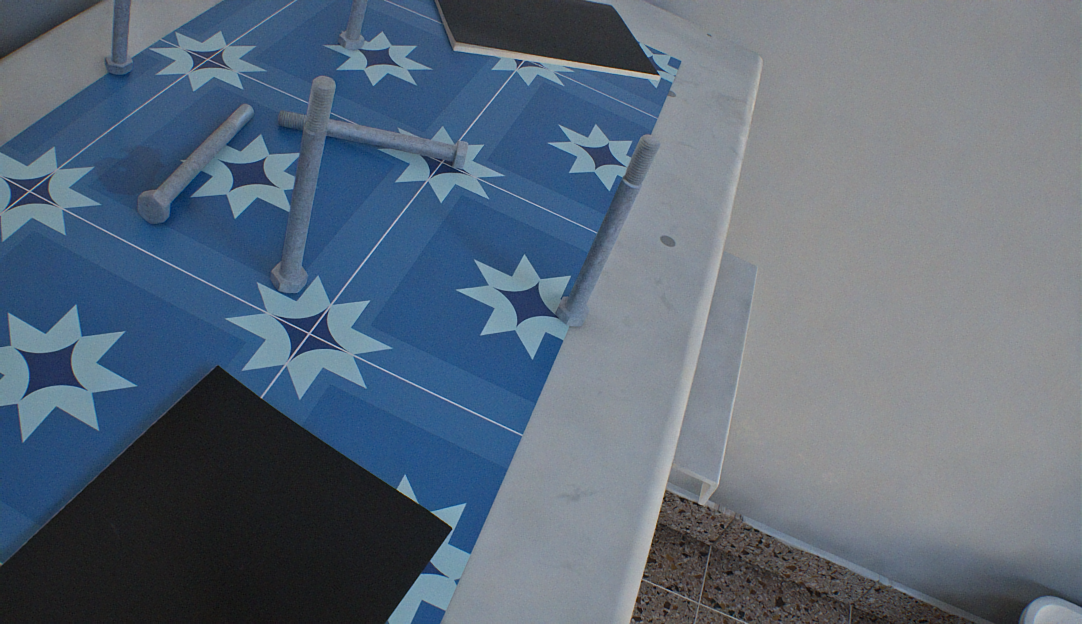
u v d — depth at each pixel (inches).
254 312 19.82
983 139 40.96
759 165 45.66
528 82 31.05
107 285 18.97
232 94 25.42
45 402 16.37
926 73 40.10
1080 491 50.94
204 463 16.42
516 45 32.27
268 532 15.85
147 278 19.50
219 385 17.71
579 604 17.13
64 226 19.76
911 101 41.13
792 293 49.45
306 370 19.13
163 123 23.53
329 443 17.98
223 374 17.91
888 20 39.27
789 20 40.82
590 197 27.09
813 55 41.43
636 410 21.41
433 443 18.81
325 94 17.27
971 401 49.79
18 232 19.15
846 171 44.32
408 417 19.10
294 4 30.30
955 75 39.67
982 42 38.33
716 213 28.81
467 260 23.31
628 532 18.75
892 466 54.35
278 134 24.70
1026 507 52.97
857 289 48.01
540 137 28.67
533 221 25.36
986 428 50.52
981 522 54.80
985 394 49.21
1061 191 41.01
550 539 18.05
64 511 14.70
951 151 41.87
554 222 25.63
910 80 40.56
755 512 60.17
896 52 40.01
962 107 40.43
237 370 18.53
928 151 42.28
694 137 32.06
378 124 26.49
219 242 21.01
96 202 20.64
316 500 16.67
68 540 14.35
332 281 21.28
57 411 16.33
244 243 21.26
